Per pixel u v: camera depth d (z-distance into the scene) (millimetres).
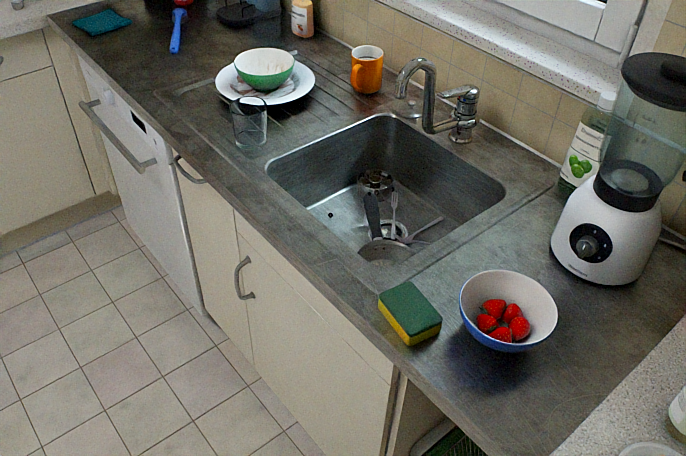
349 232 1330
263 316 1456
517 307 907
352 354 1125
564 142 1218
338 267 1015
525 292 926
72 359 1915
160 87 1450
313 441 1730
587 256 947
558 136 1224
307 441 1730
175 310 2083
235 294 1565
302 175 1325
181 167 1347
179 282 1980
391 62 1540
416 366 869
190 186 1476
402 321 891
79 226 2392
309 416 1511
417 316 899
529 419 808
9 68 1830
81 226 2393
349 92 1465
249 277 1413
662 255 1058
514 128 1308
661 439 788
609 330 927
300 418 1582
